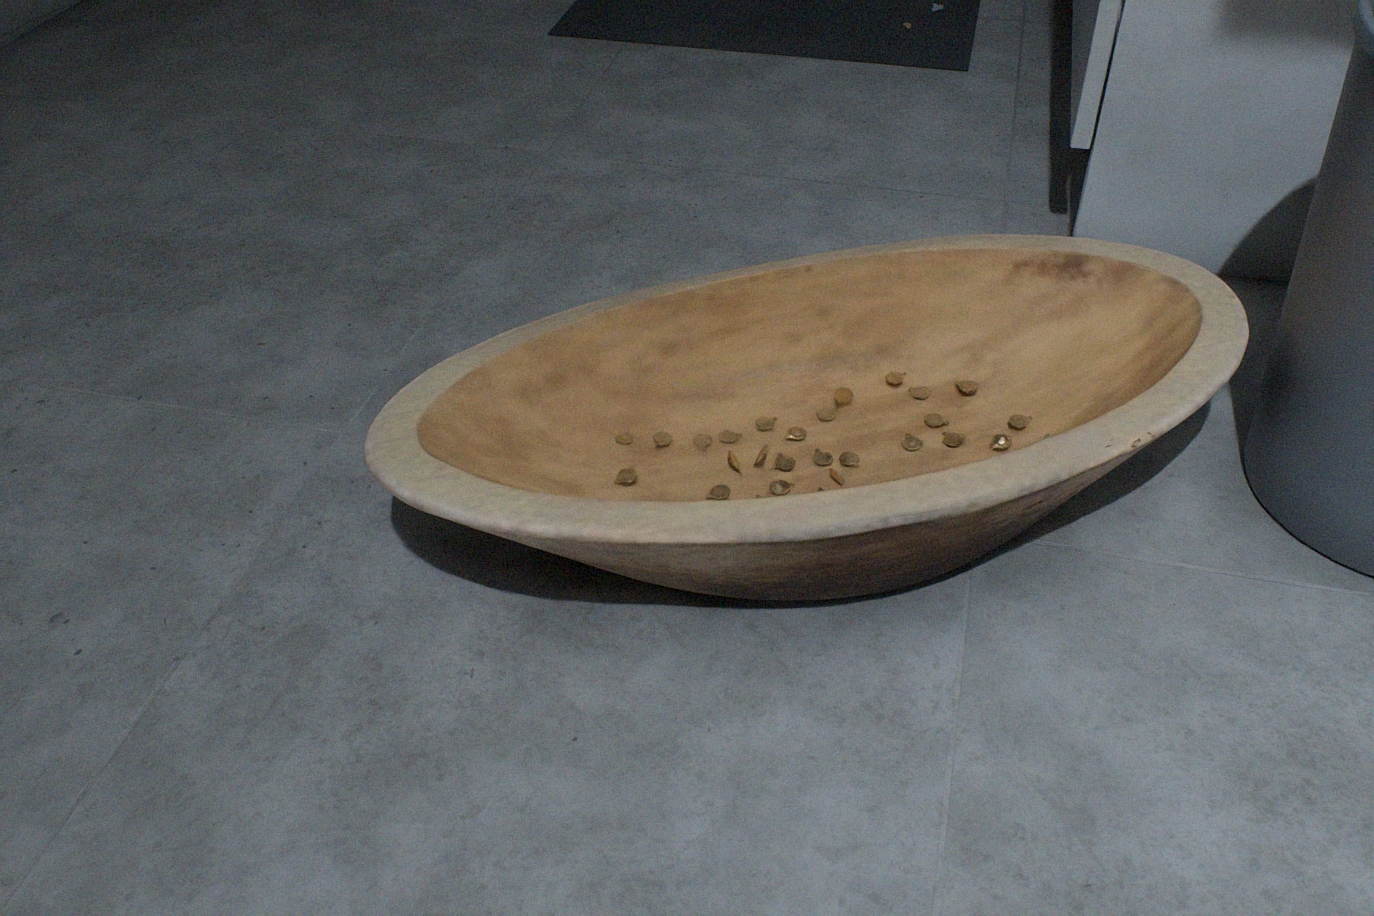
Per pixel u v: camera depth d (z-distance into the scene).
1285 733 0.682
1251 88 0.941
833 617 0.751
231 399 0.926
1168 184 1.005
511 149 1.238
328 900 0.611
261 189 1.179
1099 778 0.661
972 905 0.606
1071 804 0.649
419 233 1.112
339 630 0.748
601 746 0.680
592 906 0.607
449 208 1.147
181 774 0.669
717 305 0.864
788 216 1.128
